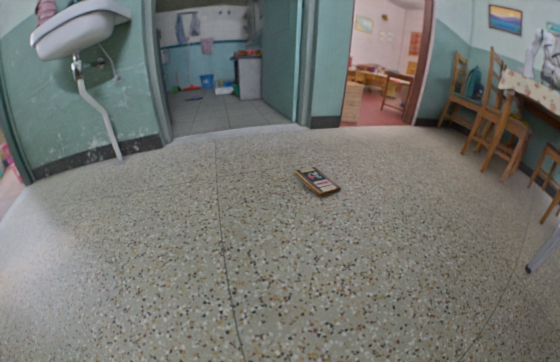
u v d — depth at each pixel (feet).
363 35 12.514
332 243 1.698
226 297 1.230
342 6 2.813
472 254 1.437
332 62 3.506
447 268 1.362
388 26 12.433
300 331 1.051
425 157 3.425
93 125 2.484
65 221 1.519
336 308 1.186
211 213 1.961
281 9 3.691
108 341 0.708
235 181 2.473
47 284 0.778
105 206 1.877
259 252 1.596
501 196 2.318
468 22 3.536
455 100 4.750
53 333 0.451
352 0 2.762
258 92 6.940
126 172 2.566
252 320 1.103
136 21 1.889
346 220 1.948
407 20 12.061
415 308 1.108
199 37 9.437
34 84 1.270
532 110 2.498
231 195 2.231
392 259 1.521
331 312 1.162
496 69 3.531
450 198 2.279
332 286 1.338
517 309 0.701
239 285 1.323
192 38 9.313
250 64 6.210
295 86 4.076
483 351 0.583
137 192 2.168
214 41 9.924
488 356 0.517
